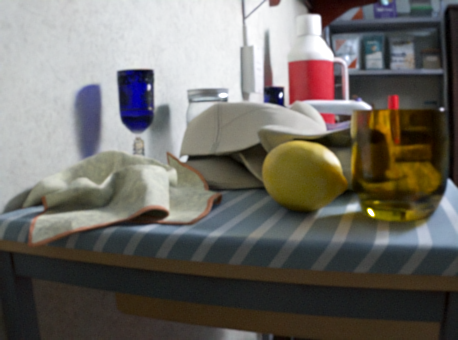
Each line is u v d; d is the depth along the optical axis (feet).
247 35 3.851
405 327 1.446
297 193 1.196
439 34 8.475
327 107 3.648
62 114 1.738
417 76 8.607
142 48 2.305
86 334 1.877
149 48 2.373
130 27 2.186
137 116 1.885
